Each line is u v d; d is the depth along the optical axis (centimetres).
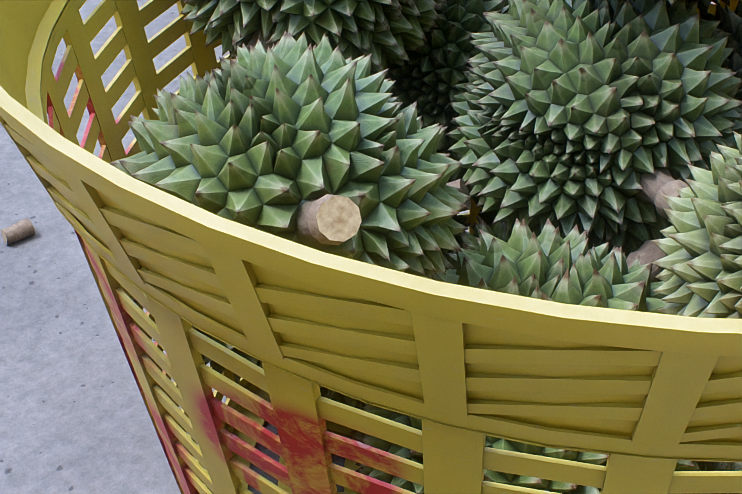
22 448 94.6
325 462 50.3
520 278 60.9
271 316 42.2
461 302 35.7
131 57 78.5
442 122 83.9
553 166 67.9
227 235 38.2
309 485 52.7
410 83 84.2
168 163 53.2
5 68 59.0
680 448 41.4
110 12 75.6
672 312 56.1
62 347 103.9
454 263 65.6
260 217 51.4
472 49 83.0
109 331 105.5
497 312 35.7
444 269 56.7
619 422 40.8
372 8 71.9
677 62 66.3
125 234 45.5
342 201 48.0
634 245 71.0
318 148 51.6
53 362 102.4
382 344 40.1
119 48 76.8
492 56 70.9
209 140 52.3
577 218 69.0
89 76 72.6
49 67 65.6
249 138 52.0
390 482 59.9
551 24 68.2
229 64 56.1
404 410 43.7
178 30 83.2
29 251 114.5
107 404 98.5
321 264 36.9
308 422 48.7
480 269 61.4
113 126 76.0
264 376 48.5
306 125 52.0
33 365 102.1
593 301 58.0
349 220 48.1
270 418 50.9
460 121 74.8
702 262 51.2
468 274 61.2
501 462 45.5
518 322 35.9
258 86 53.6
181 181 51.9
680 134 66.5
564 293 59.0
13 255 114.0
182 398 56.3
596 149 66.5
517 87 68.3
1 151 128.2
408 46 79.4
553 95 66.6
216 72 56.7
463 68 82.6
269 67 54.4
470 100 74.2
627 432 41.3
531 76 68.2
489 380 39.7
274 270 38.7
